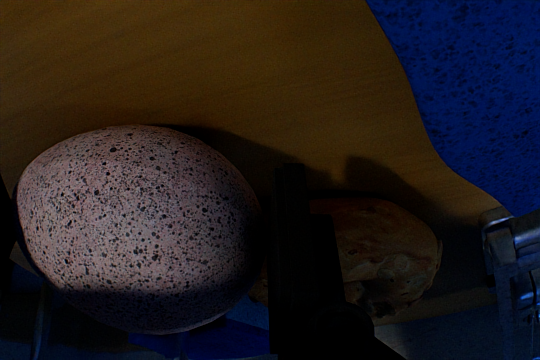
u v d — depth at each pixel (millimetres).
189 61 105
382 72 108
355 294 183
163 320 96
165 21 95
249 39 100
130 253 88
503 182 102
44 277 97
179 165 98
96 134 103
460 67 71
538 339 273
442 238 189
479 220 172
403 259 148
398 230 144
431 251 151
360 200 151
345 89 114
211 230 96
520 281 160
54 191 92
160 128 110
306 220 89
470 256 209
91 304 93
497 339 288
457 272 227
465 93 77
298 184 97
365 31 97
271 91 115
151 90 113
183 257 92
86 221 88
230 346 253
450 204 164
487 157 94
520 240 155
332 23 96
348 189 154
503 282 158
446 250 201
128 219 88
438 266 164
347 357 68
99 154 96
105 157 95
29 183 97
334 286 86
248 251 104
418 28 65
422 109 82
